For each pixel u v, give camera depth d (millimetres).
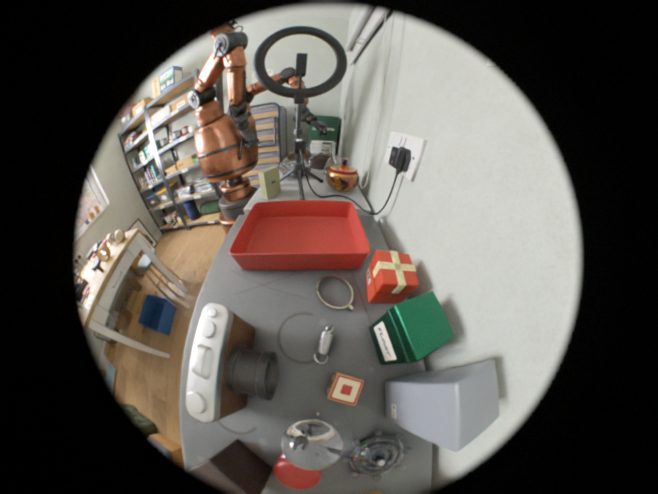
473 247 118
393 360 131
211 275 230
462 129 88
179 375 480
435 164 161
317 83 702
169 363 500
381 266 194
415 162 199
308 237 310
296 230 323
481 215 102
